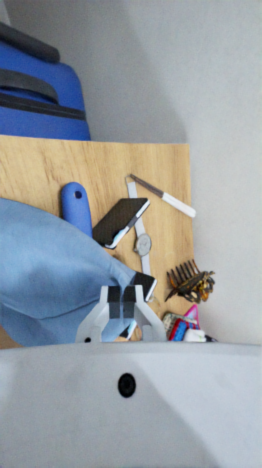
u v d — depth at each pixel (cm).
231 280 46.5
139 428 8.3
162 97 46.2
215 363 10.1
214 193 43.6
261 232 39.7
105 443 8.0
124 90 52.8
